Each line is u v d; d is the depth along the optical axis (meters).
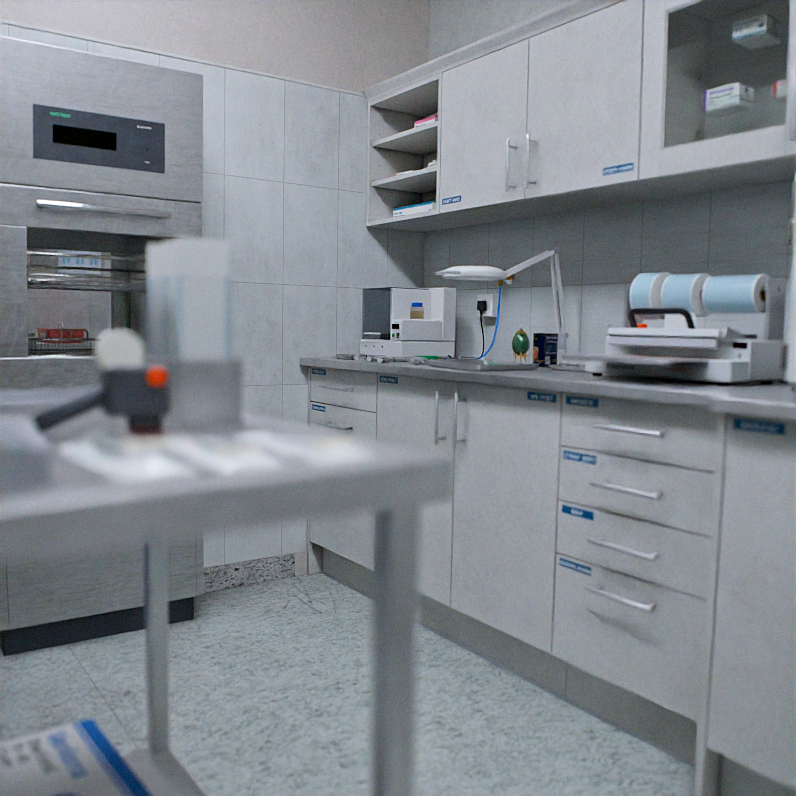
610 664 1.983
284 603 2.950
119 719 2.047
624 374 2.151
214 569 3.060
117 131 2.432
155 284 1.139
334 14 3.166
